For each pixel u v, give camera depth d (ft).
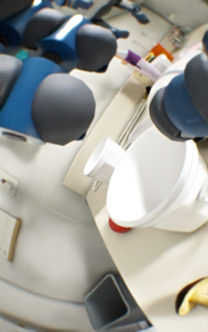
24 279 1.443
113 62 1.492
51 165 1.461
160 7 1.223
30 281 1.484
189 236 0.349
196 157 0.230
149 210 0.442
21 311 0.812
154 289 0.309
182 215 0.252
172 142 0.382
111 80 1.528
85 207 1.646
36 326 0.633
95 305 1.664
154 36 1.598
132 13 0.423
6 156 1.265
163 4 1.078
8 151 1.267
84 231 1.682
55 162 1.472
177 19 1.405
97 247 1.774
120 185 0.446
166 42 1.610
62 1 0.281
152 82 1.365
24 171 1.364
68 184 1.478
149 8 1.430
